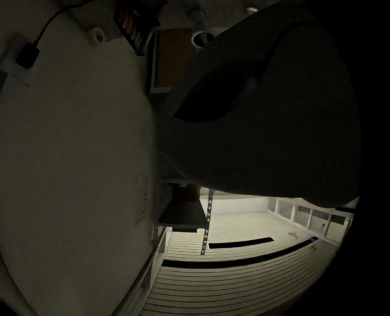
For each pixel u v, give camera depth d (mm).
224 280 1097
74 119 325
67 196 297
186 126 62
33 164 212
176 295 977
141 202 834
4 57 111
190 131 59
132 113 696
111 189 506
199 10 199
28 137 201
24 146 192
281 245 1399
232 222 3191
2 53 106
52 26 191
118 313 354
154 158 1152
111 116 504
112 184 515
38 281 138
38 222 203
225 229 2804
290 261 847
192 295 940
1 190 126
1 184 128
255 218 3152
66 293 193
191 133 58
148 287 1059
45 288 144
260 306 382
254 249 1641
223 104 72
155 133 1175
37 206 209
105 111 464
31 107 201
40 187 224
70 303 183
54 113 261
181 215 1365
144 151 894
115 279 459
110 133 501
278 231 1961
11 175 162
